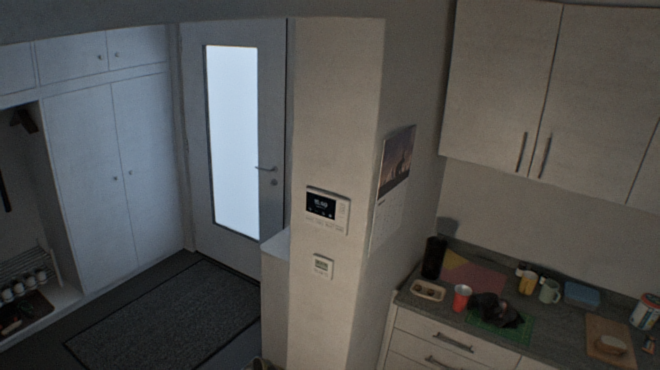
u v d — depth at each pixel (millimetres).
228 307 3130
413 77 1316
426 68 1405
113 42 2622
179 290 3303
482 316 1670
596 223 1672
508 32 1355
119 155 2969
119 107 2840
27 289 3085
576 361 1413
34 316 2778
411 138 1436
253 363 2367
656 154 1183
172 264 3642
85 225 2893
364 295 1543
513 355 1564
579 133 1327
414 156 1558
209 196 3411
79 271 2951
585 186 1376
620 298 1687
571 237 1772
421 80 1392
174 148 3396
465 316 1698
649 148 1190
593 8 1147
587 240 1725
